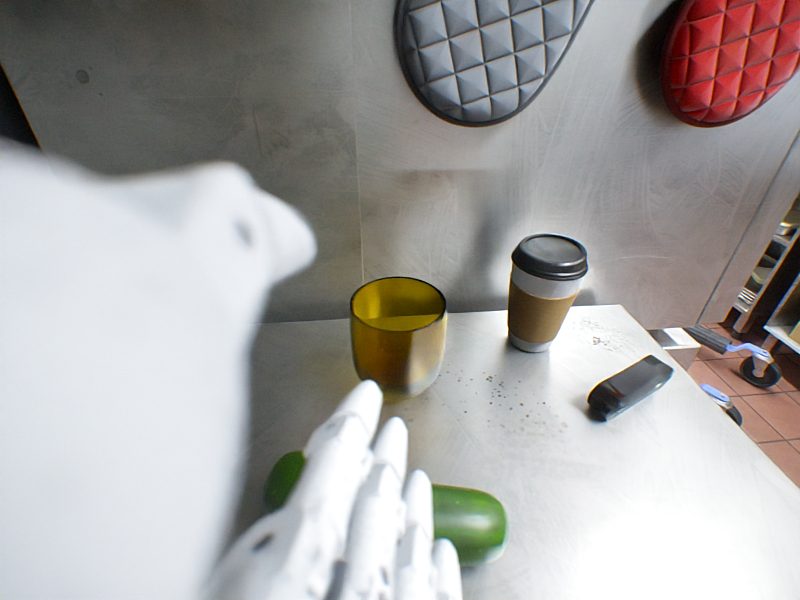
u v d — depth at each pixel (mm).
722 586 226
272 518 71
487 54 295
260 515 253
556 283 329
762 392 1554
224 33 294
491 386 350
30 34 281
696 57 314
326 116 334
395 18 303
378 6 297
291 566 56
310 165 354
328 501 78
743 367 1603
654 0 317
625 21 323
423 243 413
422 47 288
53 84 298
